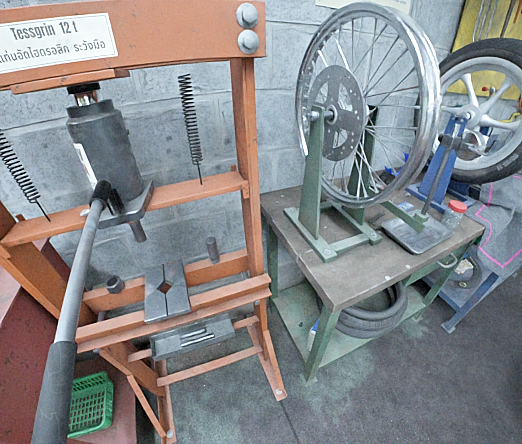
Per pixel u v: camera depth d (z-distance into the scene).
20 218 0.394
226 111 0.678
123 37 0.243
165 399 0.939
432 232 0.698
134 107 0.564
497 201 0.786
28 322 0.404
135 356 0.744
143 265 0.866
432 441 0.782
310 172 0.580
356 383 1.014
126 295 0.633
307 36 0.629
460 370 1.011
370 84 0.811
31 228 0.370
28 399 0.337
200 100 0.629
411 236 0.678
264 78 0.662
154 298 0.580
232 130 0.721
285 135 0.806
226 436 0.836
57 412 0.114
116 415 0.721
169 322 0.610
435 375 1.007
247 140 0.435
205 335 0.819
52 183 0.567
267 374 1.061
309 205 0.632
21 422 0.304
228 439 0.827
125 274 0.853
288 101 0.736
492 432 0.773
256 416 0.906
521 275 1.502
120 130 0.348
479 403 0.874
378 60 0.763
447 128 0.701
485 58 0.571
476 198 1.919
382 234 0.698
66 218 0.397
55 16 0.201
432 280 1.276
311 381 1.030
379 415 0.889
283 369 1.086
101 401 0.751
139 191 0.420
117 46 0.245
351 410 0.916
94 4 0.211
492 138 1.428
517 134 0.569
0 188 0.505
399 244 0.659
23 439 0.294
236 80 0.398
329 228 0.724
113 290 0.592
